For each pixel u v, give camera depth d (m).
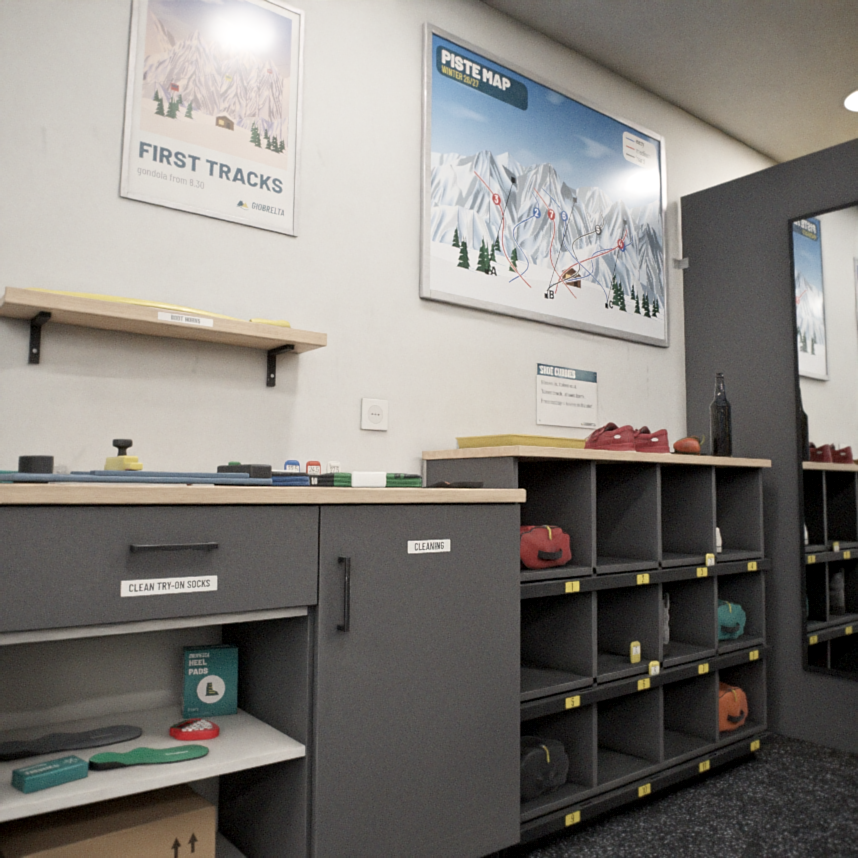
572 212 2.612
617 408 2.710
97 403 1.624
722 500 2.668
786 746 2.614
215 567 1.293
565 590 1.901
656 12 2.468
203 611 1.274
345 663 1.436
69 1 1.636
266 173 1.909
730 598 2.619
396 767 1.491
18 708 1.463
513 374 2.400
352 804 1.424
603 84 2.792
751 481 2.586
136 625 1.228
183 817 1.341
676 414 2.931
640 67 2.801
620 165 2.800
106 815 1.326
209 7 1.840
